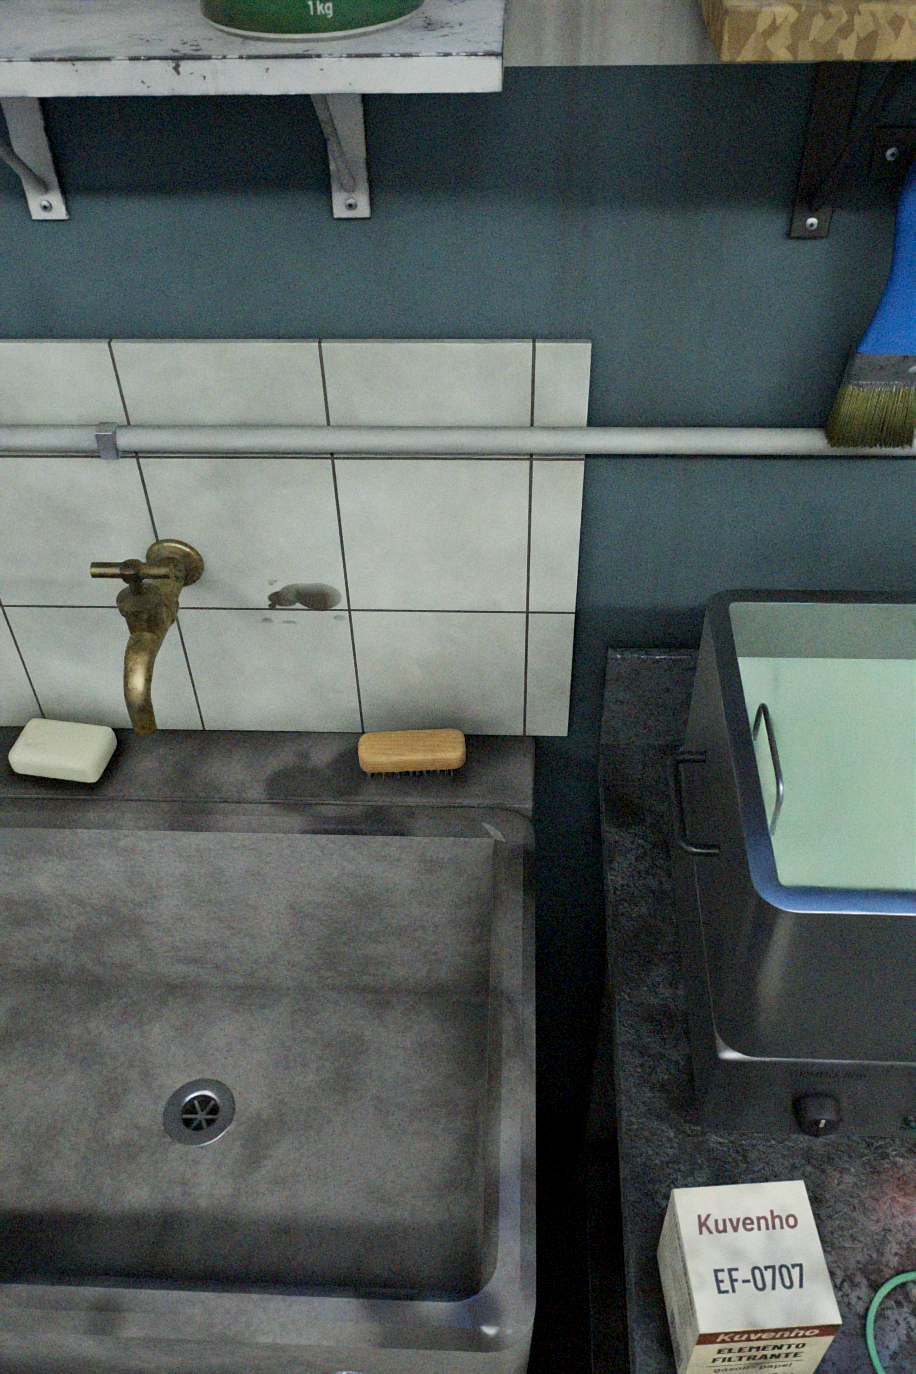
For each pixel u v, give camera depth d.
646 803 1.030
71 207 0.775
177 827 1.034
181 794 1.052
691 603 0.982
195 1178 1.064
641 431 0.854
